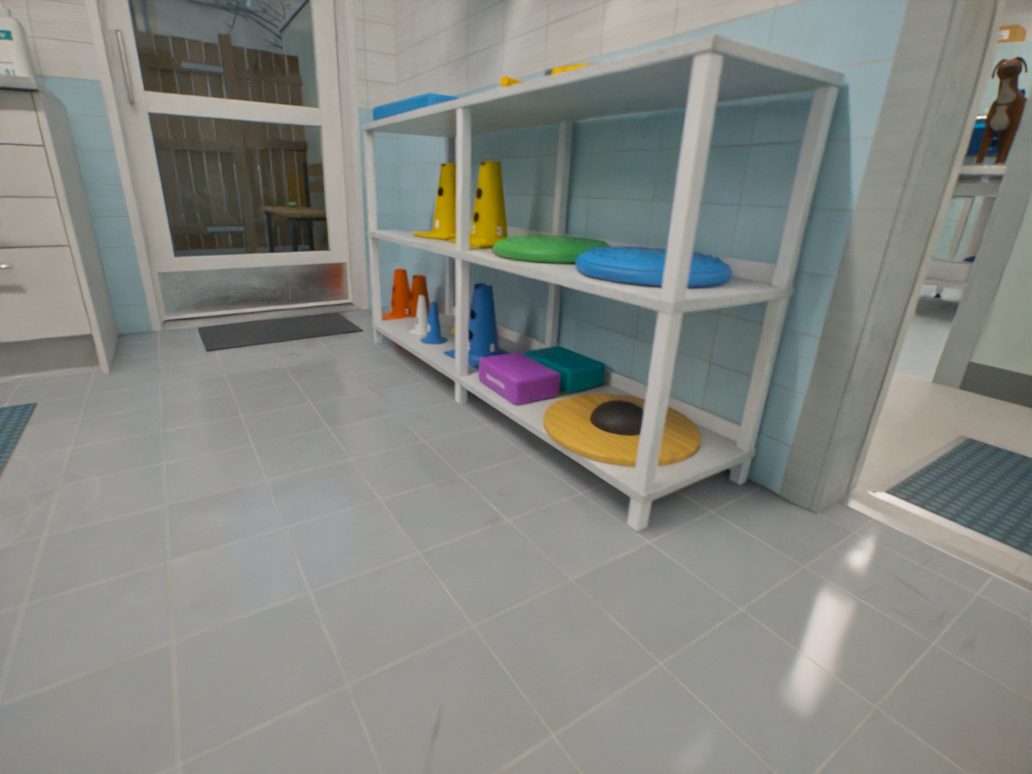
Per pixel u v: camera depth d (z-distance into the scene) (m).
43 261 1.567
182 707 0.650
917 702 0.684
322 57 2.427
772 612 0.829
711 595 0.862
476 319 1.679
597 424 1.219
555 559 0.938
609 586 0.876
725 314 1.204
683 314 1.305
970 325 1.807
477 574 0.896
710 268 0.981
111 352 1.891
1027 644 0.777
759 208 1.092
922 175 0.857
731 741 0.629
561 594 0.856
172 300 2.414
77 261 1.612
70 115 1.909
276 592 0.840
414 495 1.121
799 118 0.994
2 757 0.581
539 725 0.643
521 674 0.711
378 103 2.484
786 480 1.136
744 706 0.673
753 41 1.042
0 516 1.004
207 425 1.410
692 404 1.328
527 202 1.773
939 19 0.789
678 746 0.622
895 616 0.827
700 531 1.027
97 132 1.966
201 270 2.440
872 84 0.885
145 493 1.094
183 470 1.186
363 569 0.898
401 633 0.771
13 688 0.665
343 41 2.366
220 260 2.471
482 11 1.804
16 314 1.572
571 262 1.233
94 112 1.943
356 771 0.585
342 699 0.667
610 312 1.525
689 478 1.055
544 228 1.719
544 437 1.233
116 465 1.198
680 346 1.330
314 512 1.050
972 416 1.628
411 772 0.586
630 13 1.282
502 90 1.142
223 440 1.331
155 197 2.253
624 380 1.490
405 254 2.740
